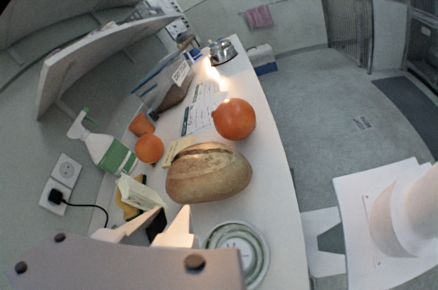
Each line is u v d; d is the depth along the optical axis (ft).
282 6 4.683
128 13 1.853
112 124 1.592
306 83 5.194
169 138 1.356
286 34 5.965
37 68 0.557
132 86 2.002
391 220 0.333
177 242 0.176
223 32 6.103
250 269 0.498
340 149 3.309
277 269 0.479
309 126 4.127
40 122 0.695
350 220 0.594
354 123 3.415
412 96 2.480
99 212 1.159
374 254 0.423
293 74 5.878
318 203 2.961
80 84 1.139
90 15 1.043
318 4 4.146
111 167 1.196
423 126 1.987
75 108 1.094
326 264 2.164
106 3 1.139
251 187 0.734
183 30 4.418
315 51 6.329
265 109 0.992
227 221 0.610
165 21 2.153
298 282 0.414
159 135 1.499
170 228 0.238
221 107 0.782
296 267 0.452
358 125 3.320
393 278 0.294
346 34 5.087
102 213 1.188
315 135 3.880
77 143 1.105
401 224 0.296
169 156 1.124
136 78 2.102
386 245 0.357
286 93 5.362
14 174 0.414
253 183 0.740
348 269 0.468
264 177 0.731
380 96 3.282
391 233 0.322
